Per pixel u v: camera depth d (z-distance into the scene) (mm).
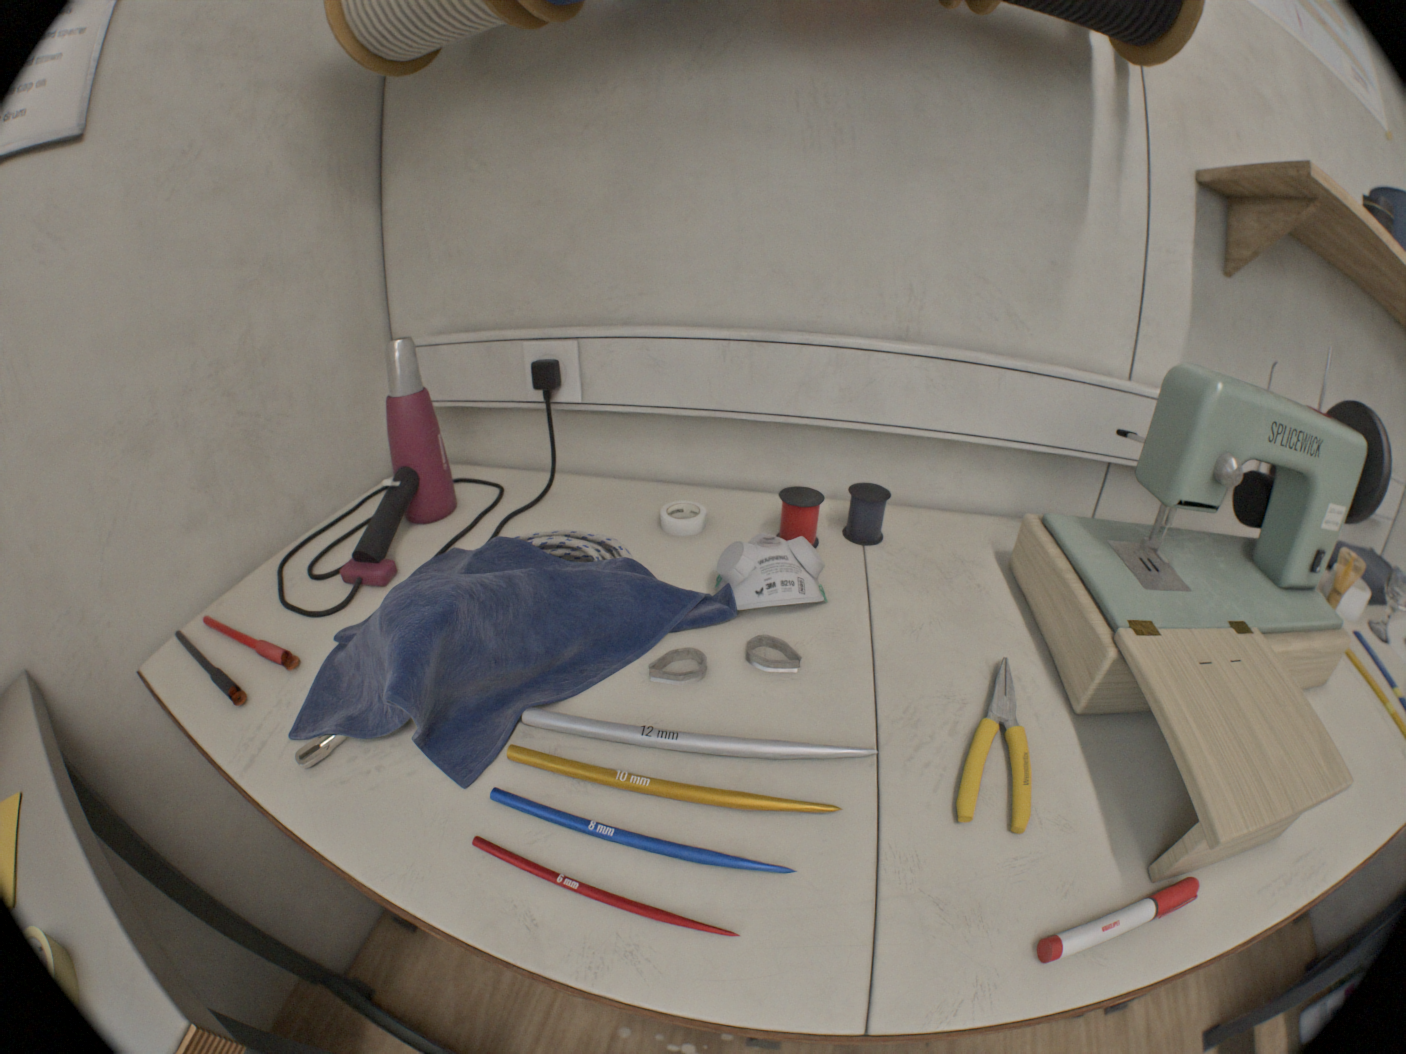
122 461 283
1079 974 136
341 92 448
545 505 663
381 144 590
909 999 156
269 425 510
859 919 207
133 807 226
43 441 167
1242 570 336
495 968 600
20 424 132
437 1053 342
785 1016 157
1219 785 151
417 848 231
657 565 539
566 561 510
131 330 267
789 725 346
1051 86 374
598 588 425
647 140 527
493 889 217
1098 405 504
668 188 552
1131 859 192
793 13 412
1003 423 549
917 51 404
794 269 569
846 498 687
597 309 643
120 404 271
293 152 418
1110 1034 316
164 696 268
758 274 581
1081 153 405
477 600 325
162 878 201
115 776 215
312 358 569
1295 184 185
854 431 644
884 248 533
